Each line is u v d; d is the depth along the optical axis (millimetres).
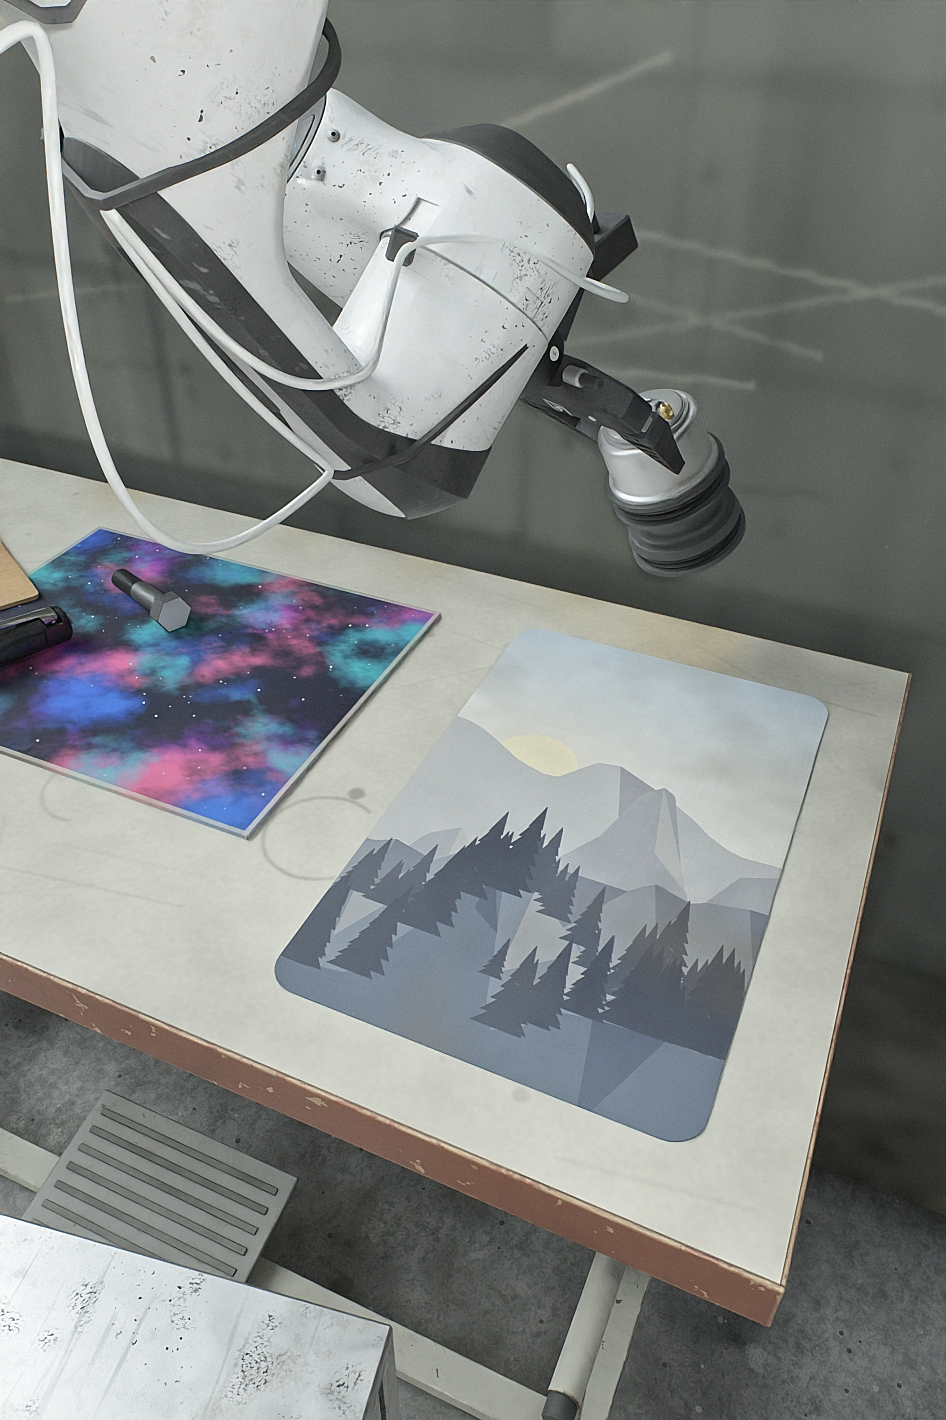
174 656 910
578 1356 760
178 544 383
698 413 757
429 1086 594
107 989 644
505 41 791
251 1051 611
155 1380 510
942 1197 1317
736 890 710
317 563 1042
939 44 687
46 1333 526
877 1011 1186
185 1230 1171
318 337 432
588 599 995
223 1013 631
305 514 1125
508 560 1051
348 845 741
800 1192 549
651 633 951
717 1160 561
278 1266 1171
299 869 723
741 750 823
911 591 899
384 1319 1129
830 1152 1357
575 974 654
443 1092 591
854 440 849
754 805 775
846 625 941
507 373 511
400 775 799
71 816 761
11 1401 503
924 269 762
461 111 832
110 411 1156
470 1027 623
